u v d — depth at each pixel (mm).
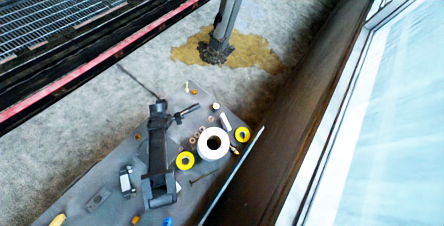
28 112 1575
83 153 1594
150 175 514
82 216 766
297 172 689
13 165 1453
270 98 2342
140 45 2167
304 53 2790
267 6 3134
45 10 2285
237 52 2525
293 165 740
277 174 825
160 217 829
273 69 2561
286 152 909
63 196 778
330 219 698
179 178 915
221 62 2372
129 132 1756
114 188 831
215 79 2253
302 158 729
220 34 2062
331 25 2669
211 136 975
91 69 1817
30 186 1425
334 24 2467
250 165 1339
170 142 965
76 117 1696
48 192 1435
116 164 872
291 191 646
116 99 1854
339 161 815
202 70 2260
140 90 1957
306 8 3415
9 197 1373
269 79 2468
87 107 1755
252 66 2488
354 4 2140
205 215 776
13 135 1530
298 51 2852
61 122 1650
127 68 2023
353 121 935
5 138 1510
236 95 2233
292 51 2816
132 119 1813
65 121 1661
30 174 1454
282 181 721
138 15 2339
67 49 1913
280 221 596
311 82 1428
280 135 1196
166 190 542
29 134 1558
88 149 1615
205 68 2283
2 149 1477
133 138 938
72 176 1510
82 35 1955
